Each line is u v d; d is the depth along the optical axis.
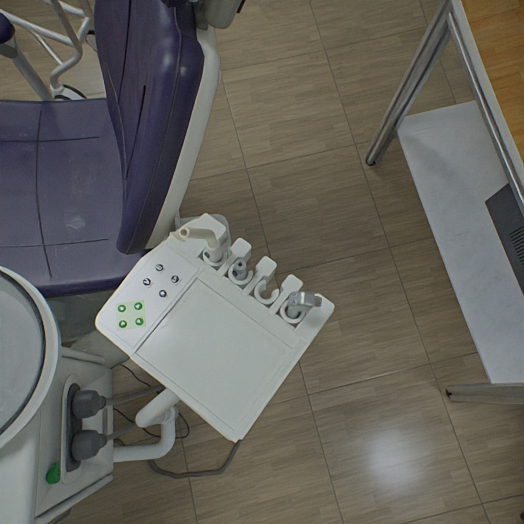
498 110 0.983
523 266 1.403
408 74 1.331
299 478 1.504
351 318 1.642
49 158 1.101
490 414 1.575
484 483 1.521
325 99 1.866
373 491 1.502
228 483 1.494
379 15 1.972
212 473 1.486
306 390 1.574
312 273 1.680
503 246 1.472
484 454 1.542
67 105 1.137
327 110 1.854
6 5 1.914
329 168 1.790
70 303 1.590
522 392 1.157
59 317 1.542
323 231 1.723
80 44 1.576
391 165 1.801
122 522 1.459
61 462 0.842
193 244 0.686
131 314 0.657
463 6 1.036
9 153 1.085
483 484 1.520
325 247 1.707
